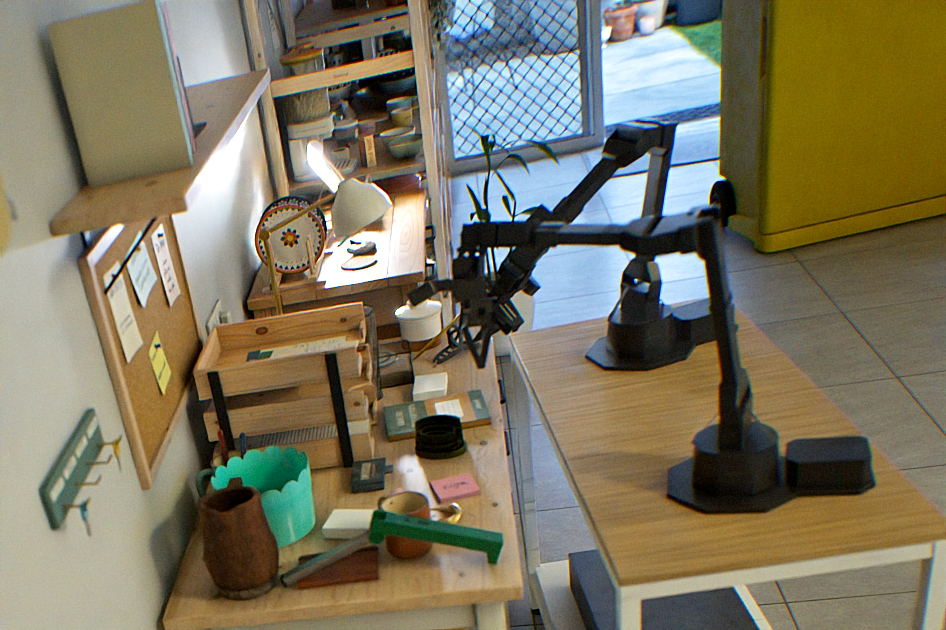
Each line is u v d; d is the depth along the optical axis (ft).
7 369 4.817
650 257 7.370
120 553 6.038
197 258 8.342
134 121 5.666
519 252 7.176
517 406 8.761
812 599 9.145
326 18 13.857
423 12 13.112
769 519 5.751
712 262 5.473
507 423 12.994
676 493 6.099
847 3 13.799
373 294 9.602
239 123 6.731
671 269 15.784
